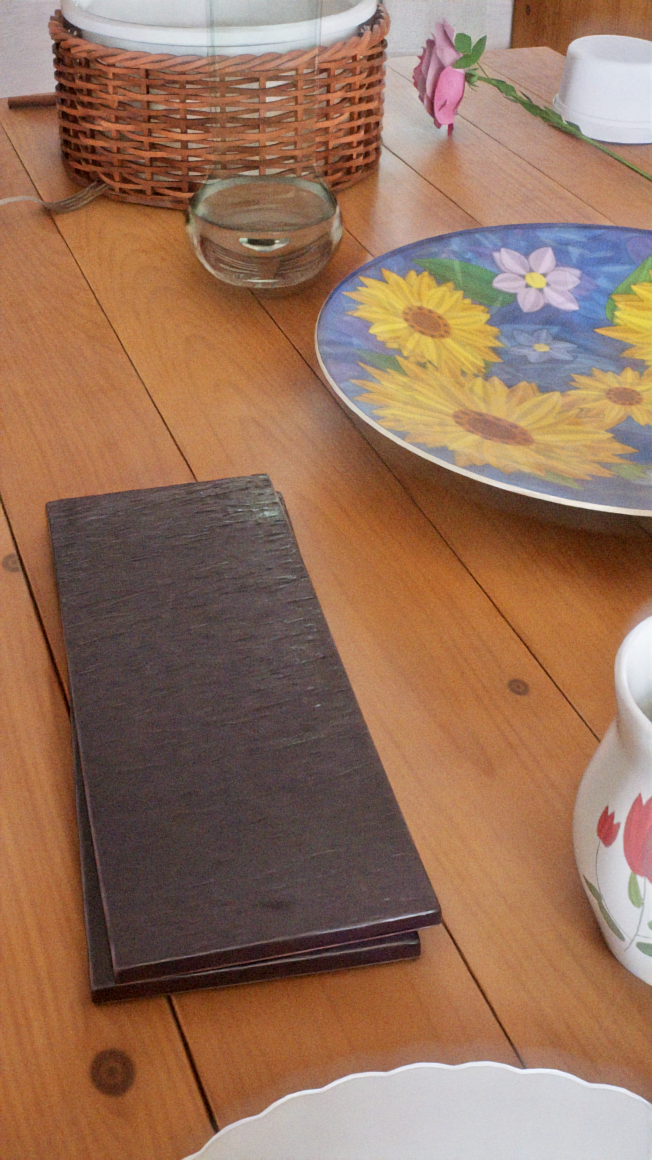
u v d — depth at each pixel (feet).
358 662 2.051
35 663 2.035
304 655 1.967
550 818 1.796
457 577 2.230
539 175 3.784
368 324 2.695
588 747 1.908
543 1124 1.337
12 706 1.956
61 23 3.591
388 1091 1.363
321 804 1.727
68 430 2.593
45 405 2.670
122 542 2.188
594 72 3.962
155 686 1.906
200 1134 1.411
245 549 2.178
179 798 1.730
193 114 3.381
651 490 2.252
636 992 1.568
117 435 2.580
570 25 8.867
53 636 2.087
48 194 3.606
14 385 2.736
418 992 1.567
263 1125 1.329
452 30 3.876
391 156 3.883
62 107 3.635
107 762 1.780
